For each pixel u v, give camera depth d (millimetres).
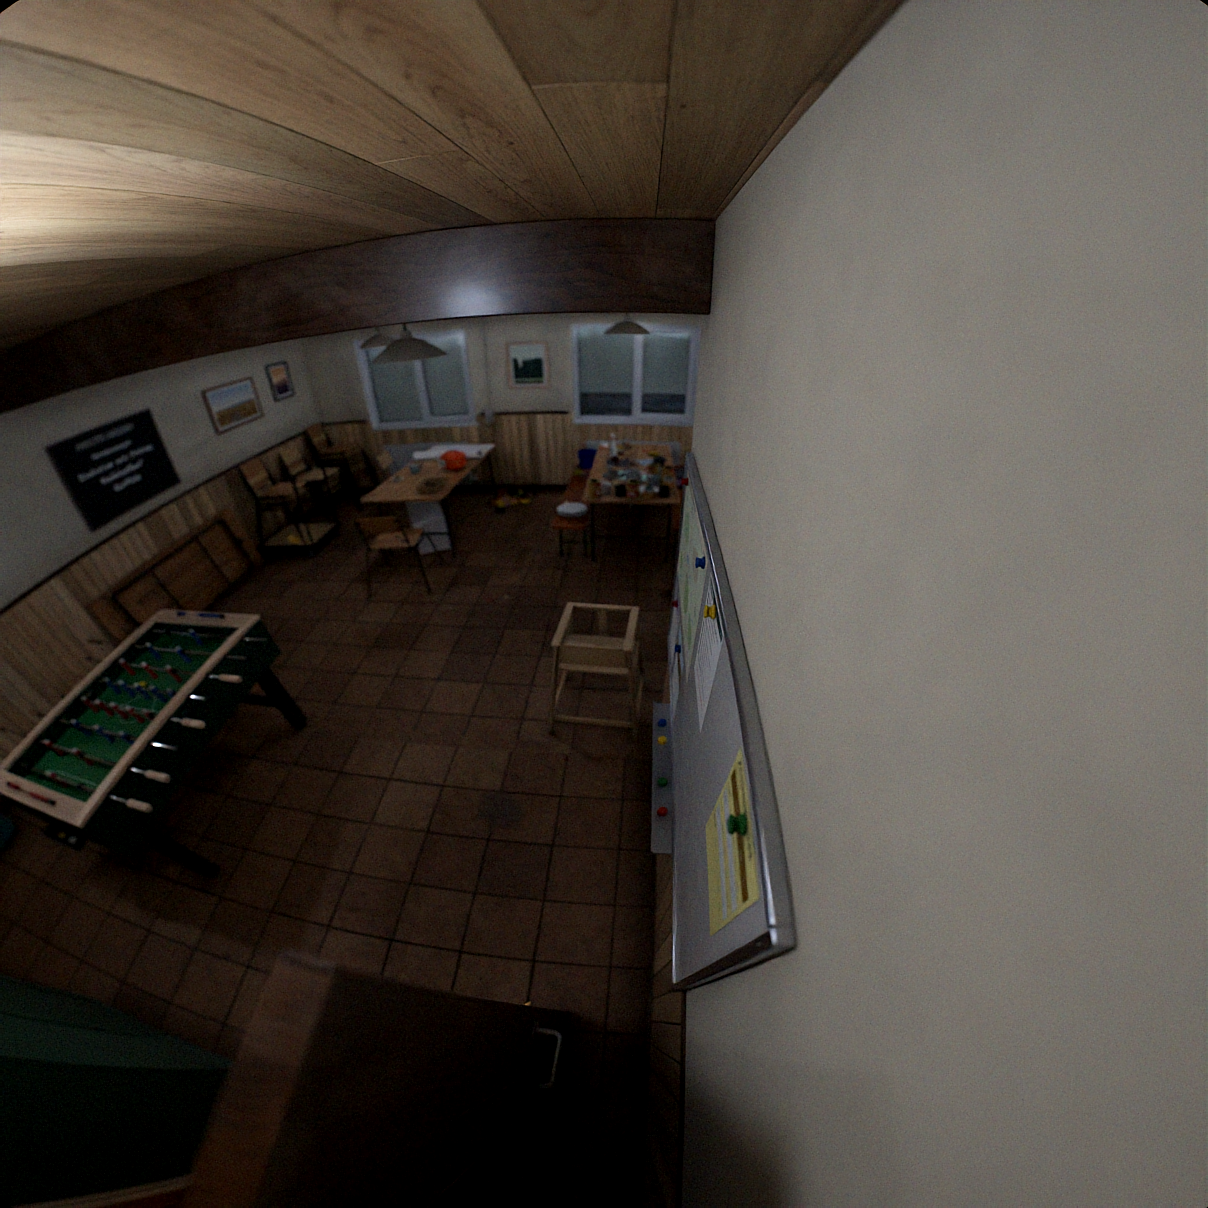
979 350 173
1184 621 91
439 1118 305
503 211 781
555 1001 1501
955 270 175
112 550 2802
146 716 1652
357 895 1841
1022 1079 92
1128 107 58
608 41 200
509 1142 552
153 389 2904
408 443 5463
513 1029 621
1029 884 130
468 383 5002
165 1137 606
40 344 1007
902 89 159
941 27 106
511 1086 584
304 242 817
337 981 212
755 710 564
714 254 923
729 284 770
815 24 157
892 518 271
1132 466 106
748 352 652
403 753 2567
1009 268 140
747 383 668
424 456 4776
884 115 187
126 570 2944
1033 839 135
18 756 1353
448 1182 288
